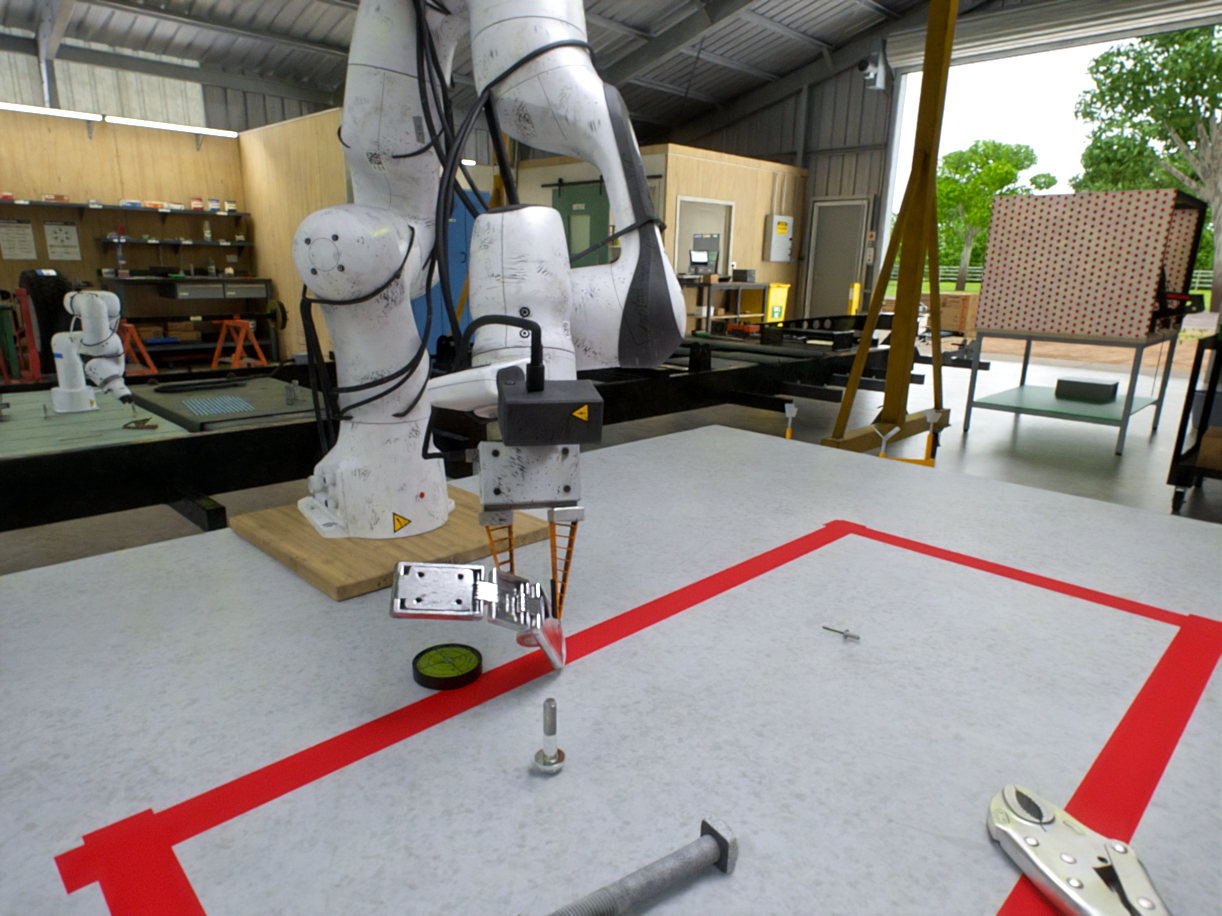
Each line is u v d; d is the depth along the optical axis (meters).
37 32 7.042
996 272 5.223
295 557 0.872
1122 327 4.777
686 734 0.589
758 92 11.406
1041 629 0.773
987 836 0.489
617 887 0.419
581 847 0.473
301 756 0.554
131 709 0.607
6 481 2.069
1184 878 0.459
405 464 0.934
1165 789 0.537
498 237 0.618
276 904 0.428
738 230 10.378
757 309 10.324
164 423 2.669
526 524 0.996
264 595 0.815
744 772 0.546
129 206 7.594
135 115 7.913
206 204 8.297
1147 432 5.663
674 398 4.013
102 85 7.673
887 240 10.572
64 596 0.804
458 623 0.761
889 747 0.578
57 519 2.169
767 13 9.251
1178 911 0.435
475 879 0.447
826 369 5.081
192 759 0.549
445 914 0.423
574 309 0.686
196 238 8.294
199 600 0.801
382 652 0.702
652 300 0.670
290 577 0.862
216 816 0.493
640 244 0.685
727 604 0.815
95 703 0.615
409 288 0.886
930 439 2.569
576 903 0.407
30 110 6.706
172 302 8.253
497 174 6.228
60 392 2.791
